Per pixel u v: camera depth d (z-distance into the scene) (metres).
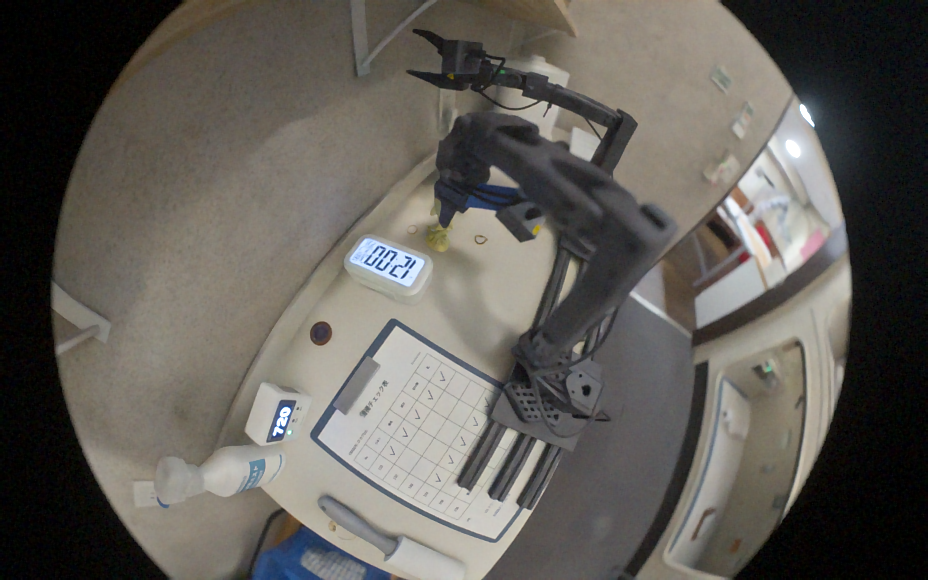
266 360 0.265
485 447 0.250
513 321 0.350
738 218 0.951
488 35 0.320
